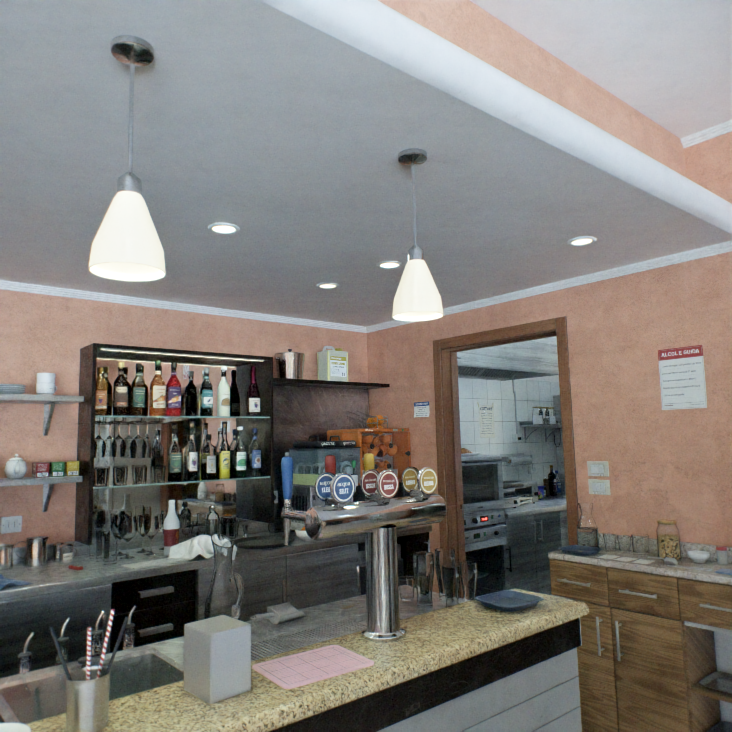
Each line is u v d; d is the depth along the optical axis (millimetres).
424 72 1485
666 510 3025
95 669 1217
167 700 1281
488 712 1654
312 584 3539
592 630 2936
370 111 1647
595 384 3347
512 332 3766
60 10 1238
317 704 1283
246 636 1329
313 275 3267
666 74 2493
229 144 1811
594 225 2588
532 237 2725
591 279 3380
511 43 2175
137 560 3169
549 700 1826
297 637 1870
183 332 3869
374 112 1653
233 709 1231
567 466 3432
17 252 2766
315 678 1373
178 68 1439
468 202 2302
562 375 3489
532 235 2698
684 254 3002
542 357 5170
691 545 2896
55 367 3375
